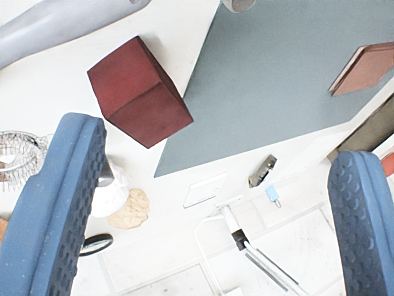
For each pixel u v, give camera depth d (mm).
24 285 52
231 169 613
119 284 691
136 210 456
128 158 397
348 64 437
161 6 225
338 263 908
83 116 81
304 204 990
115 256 723
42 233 59
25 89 230
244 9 172
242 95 383
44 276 55
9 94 225
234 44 294
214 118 401
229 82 346
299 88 436
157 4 222
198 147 452
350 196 85
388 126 881
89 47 227
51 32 161
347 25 349
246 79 356
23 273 54
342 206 89
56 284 59
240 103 398
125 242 722
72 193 67
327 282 860
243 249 766
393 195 1162
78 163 72
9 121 248
